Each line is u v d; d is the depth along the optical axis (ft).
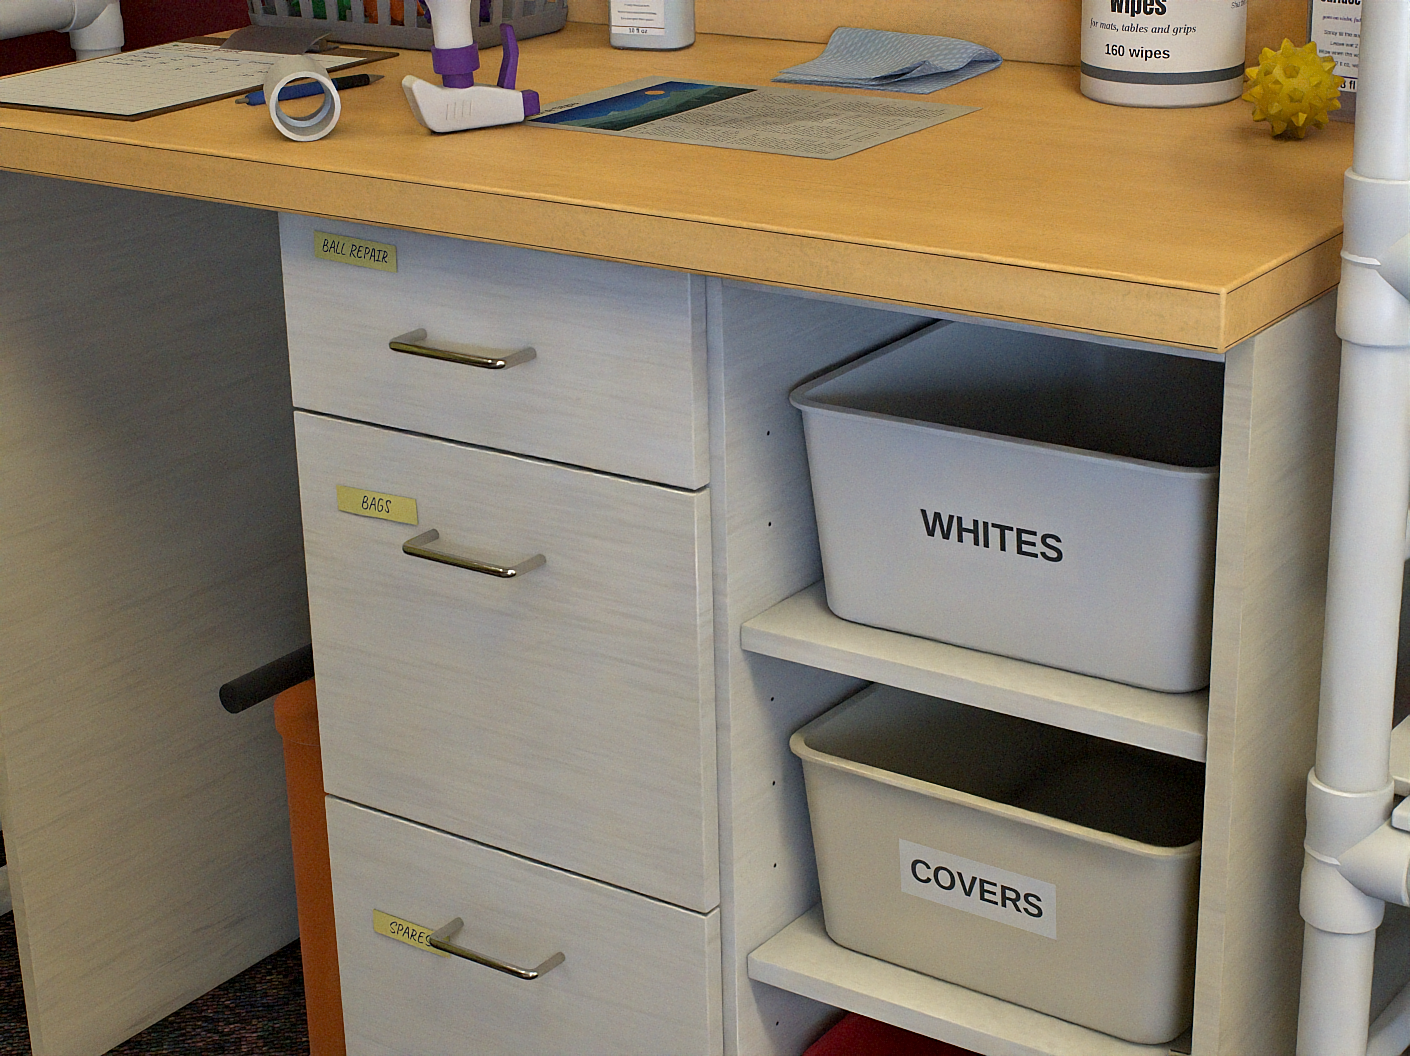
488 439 5.719
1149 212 5.043
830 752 5.877
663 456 5.440
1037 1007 5.577
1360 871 4.850
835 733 5.886
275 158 5.744
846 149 5.672
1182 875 5.251
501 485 5.737
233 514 7.851
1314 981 5.000
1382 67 4.387
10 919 8.613
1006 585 5.293
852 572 5.515
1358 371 4.577
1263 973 5.280
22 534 7.163
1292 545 4.978
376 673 6.155
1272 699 5.037
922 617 5.451
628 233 5.215
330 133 6.000
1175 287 4.537
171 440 7.578
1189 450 6.431
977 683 5.268
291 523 8.074
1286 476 4.887
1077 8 6.572
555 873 5.998
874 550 5.458
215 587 7.841
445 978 6.332
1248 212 5.026
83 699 7.466
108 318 7.288
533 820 5.989
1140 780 6.652
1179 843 6.310
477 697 5.978
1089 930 5.407
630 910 5.890
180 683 7.788
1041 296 4.701
